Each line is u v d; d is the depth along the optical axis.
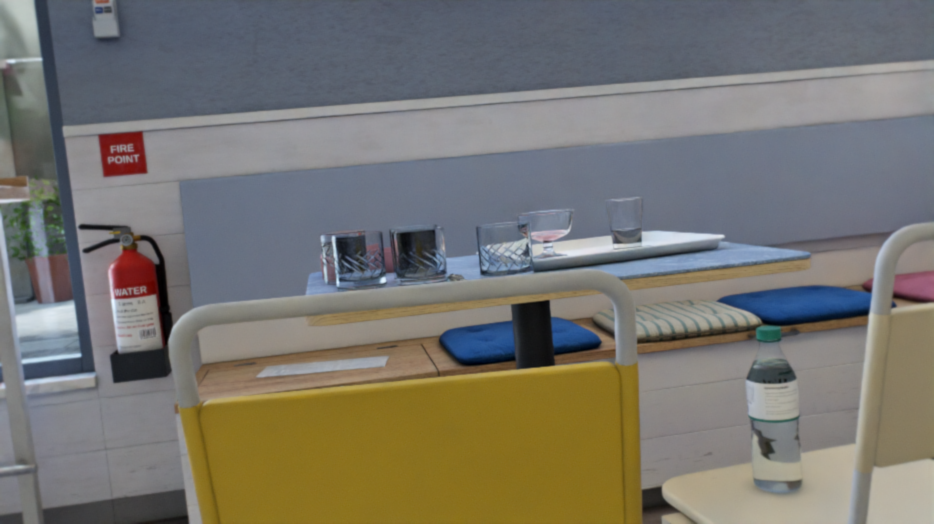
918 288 2.430
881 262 0.730
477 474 0.665
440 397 0.644
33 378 2.491
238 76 2.474
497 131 2.604
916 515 1.018
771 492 1.127
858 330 2.299
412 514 0.673
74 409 2.461
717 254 1.457
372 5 2.522
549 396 0.648
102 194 2.431
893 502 1.061
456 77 2.578
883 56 2.803
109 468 2.489
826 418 2.303
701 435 2.247
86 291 2.443
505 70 2.601
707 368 2.236
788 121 2.758
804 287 2.596
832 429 2.308
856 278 2.794
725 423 2.255
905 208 2.772
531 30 2.605
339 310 0.619
